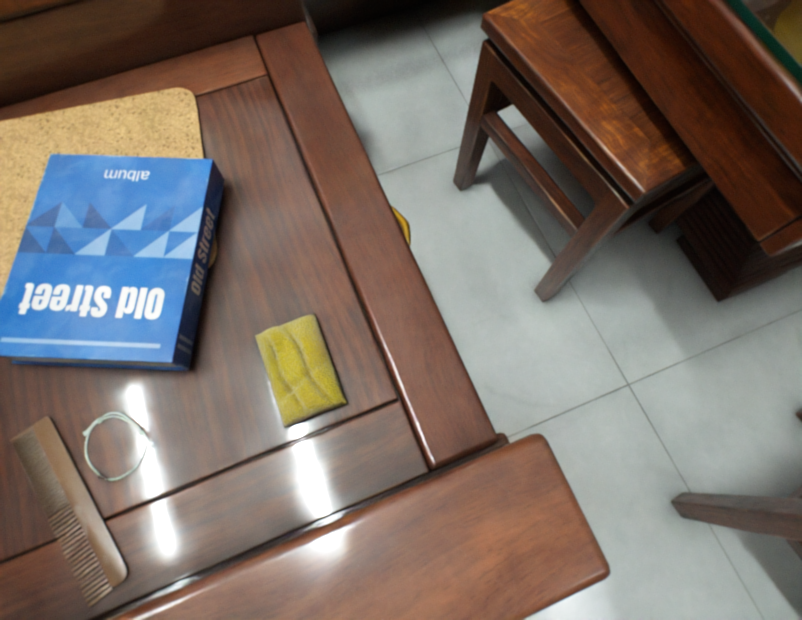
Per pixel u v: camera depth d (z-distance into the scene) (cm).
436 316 48.7
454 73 109.9
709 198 90.5
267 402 45.8
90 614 39.8
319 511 42.5
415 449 44.3
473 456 45.0
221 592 29.9
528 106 65.0
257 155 55.5
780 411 83.9
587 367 86.5
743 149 46.2
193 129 56.1
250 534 41.9
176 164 49.9
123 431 44.9
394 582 30.1
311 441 44.5
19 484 43.3
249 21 60.5
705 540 76.9
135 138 55.7
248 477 43.5
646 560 75.9
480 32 114.2
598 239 66.0
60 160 50.1
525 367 86.5
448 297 91.1
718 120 47.6
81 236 47.0
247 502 42.7
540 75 59.6
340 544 30.8
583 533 31.1
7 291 45.0
